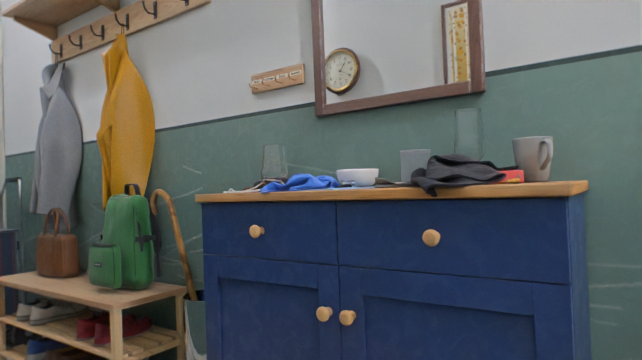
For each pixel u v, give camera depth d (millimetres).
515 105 1132
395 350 975
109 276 1742
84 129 2366
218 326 1290
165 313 1975
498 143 1157
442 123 1242
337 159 1445
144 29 2049
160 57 1981
